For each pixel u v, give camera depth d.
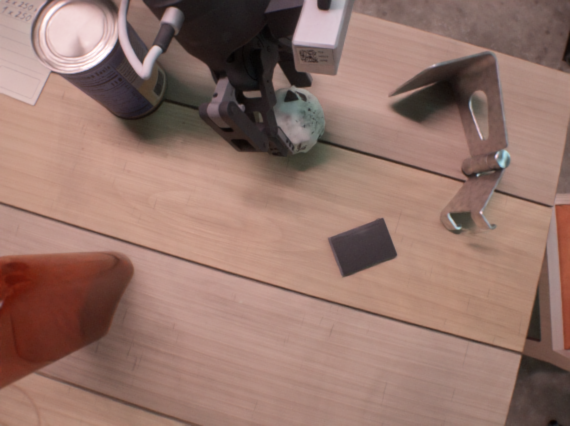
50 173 0.378
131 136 0.381
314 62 0.202
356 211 0.371
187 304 0.363
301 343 0.358
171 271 0.366
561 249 0.795
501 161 0.326
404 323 0.360
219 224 0.371
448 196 0.372
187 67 0.388
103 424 0.351
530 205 0.370
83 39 0.276
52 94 0.387
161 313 0.362
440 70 0.320
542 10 1.325
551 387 1.186
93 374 0.356
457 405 0.351
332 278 0.364
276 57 0.286
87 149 0.380
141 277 0.366
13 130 0.383
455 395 0.352
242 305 0.362
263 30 0.261
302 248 0.368
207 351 0.358
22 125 0.384
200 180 0.376
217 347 0.358
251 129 0.261
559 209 0.805
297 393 0.353
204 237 0.370
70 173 0.378
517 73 0.385
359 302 0.362
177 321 0.361
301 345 0.358
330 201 0.372
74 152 0.380
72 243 0.370
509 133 0.378
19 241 0.371
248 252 0.368
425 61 0.387
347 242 0.362
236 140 0.279
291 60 0.325
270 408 0.352
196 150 0.379
